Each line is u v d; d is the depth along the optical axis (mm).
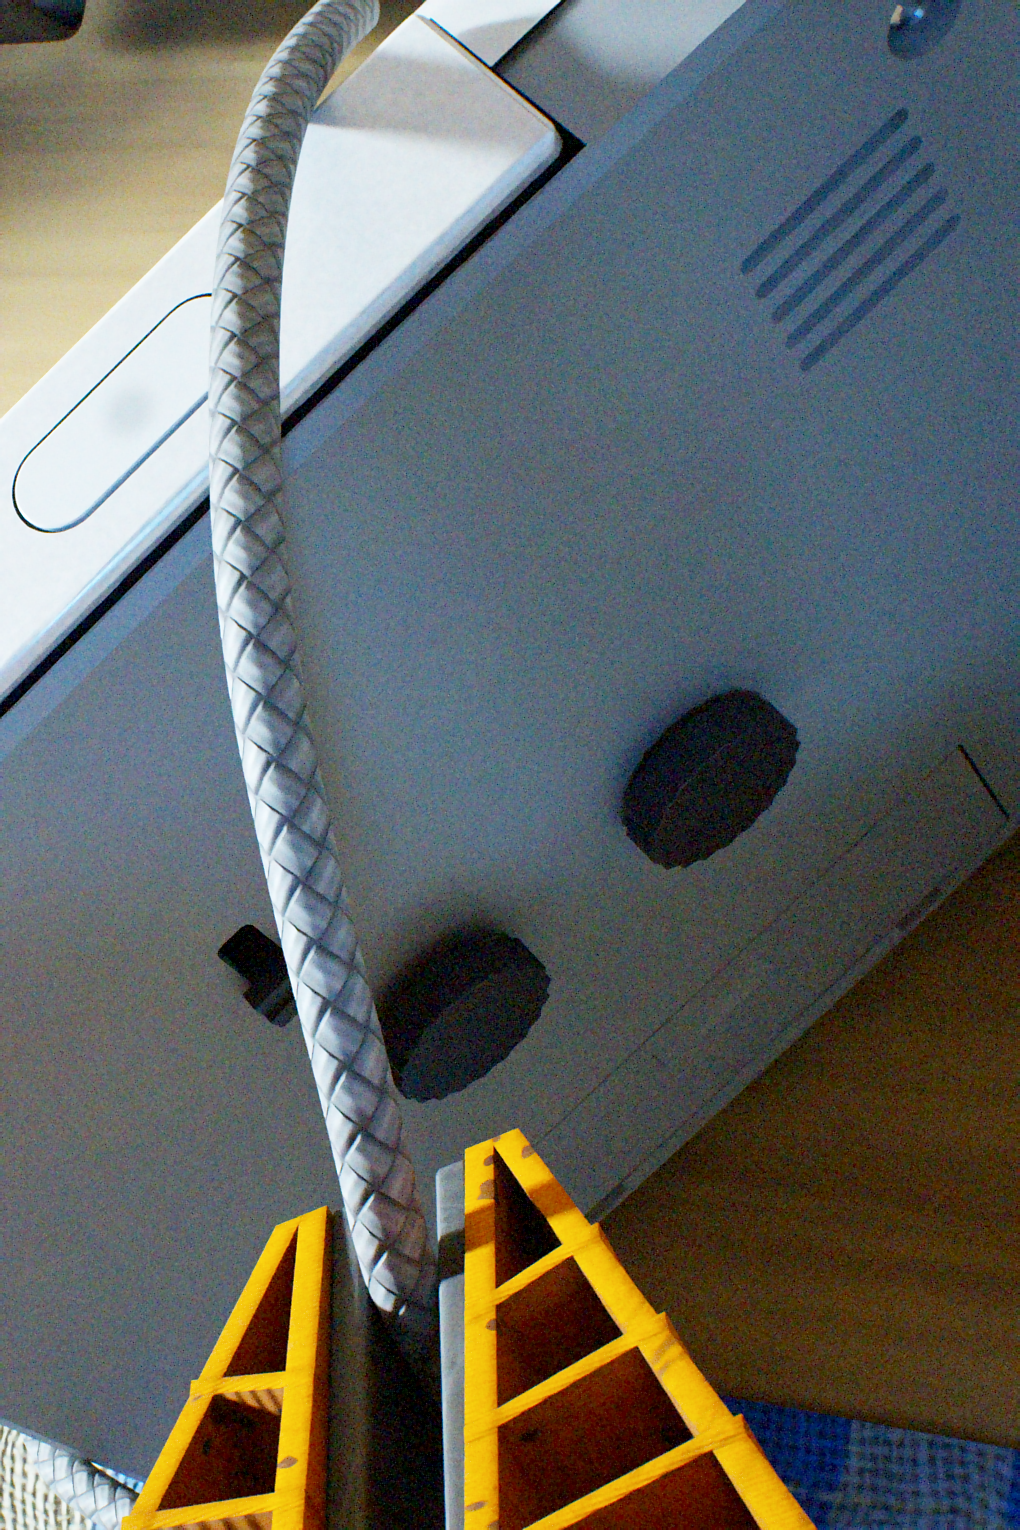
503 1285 146
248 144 173
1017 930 262
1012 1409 250
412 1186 151
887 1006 265
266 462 155
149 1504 145
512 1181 158
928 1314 256
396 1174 150
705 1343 263
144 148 328
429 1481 151
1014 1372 251
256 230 166
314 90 182
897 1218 259
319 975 149
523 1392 143
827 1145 264
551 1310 146
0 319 330
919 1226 258
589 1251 145
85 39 336
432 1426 155
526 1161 155
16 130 337
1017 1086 258
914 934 266
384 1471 145
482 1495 133
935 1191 258
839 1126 264
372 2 202
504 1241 152
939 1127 260
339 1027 149
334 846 150
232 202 168
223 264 164
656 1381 137
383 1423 148
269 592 152
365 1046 149
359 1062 149
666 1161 270
